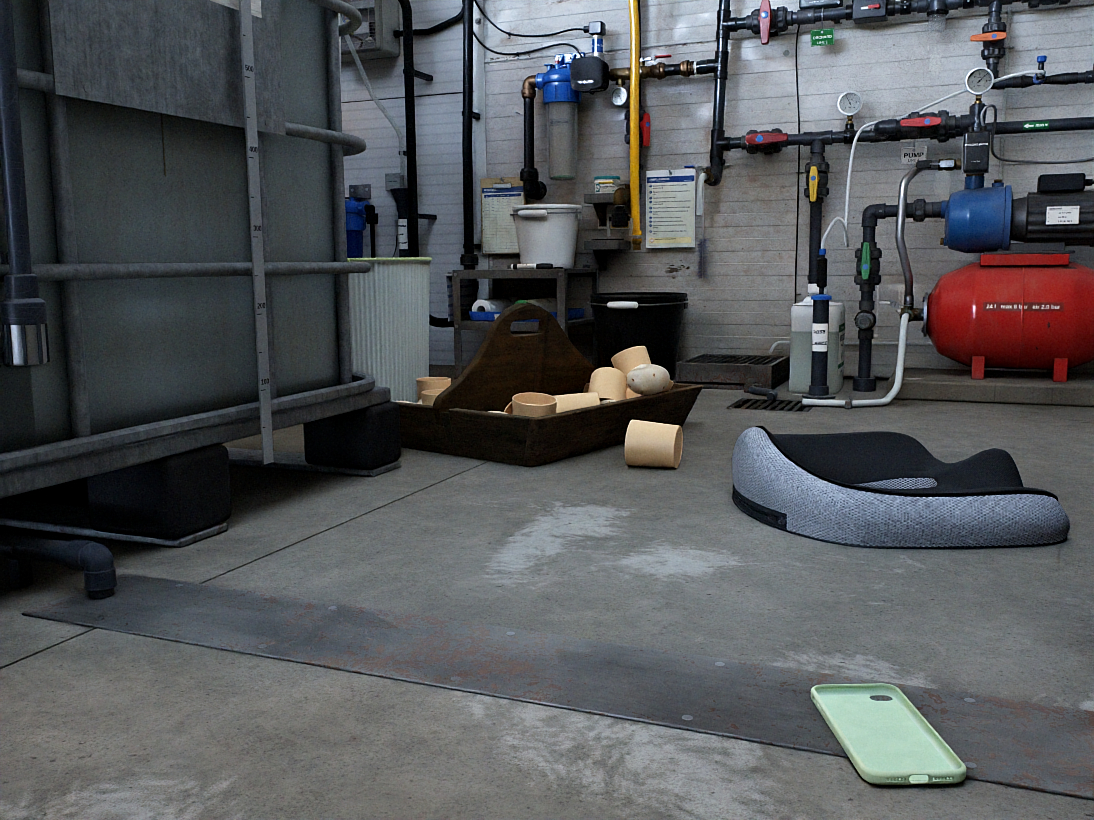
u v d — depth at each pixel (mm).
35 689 834
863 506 1210
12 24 955
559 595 1056
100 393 1153
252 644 920
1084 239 2403
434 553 1214
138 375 1205
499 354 1922
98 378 1150
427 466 1735
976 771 679
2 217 1026
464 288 3114
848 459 1540
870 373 2666
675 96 2996
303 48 1472
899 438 1608
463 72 3159
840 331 2617
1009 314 2397
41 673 867
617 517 1376
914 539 1206
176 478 1233
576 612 1004
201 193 1290
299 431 2114
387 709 790
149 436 1175
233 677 854
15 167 967
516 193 3210
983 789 662
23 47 1040
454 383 1846
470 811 642
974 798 651
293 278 1474
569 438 1767
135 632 955
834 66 2814
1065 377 2404
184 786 676
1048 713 764
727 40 2844
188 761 710
